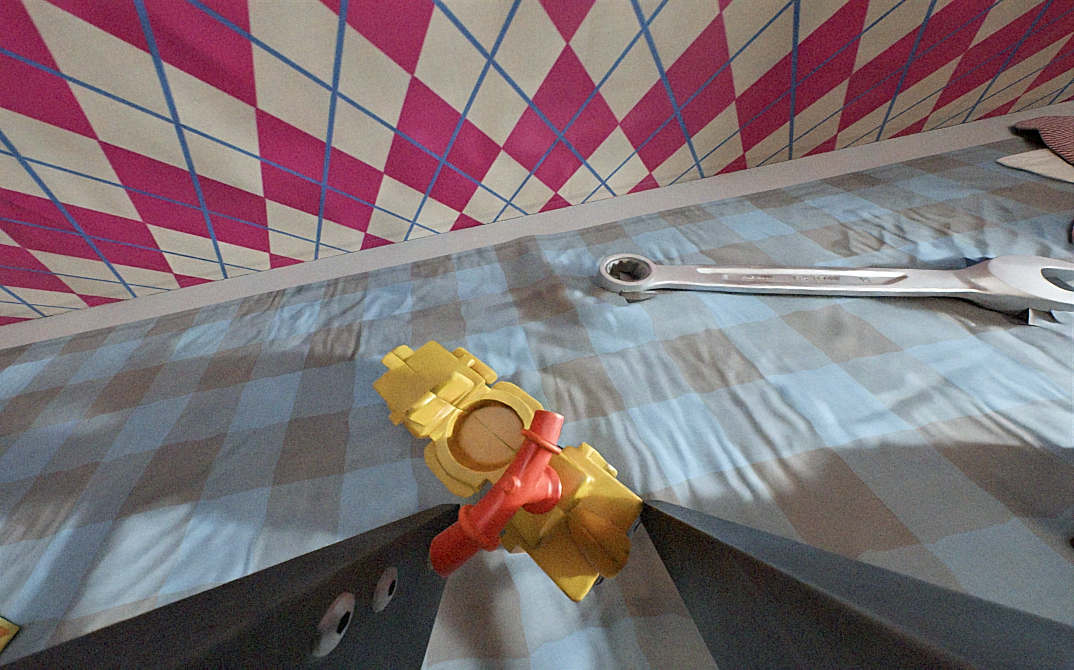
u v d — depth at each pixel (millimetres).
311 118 142
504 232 225
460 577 95
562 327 155
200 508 121
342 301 196
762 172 232
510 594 88
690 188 230
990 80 205
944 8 154
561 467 70
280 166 161
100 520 123
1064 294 118
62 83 114
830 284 139
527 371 143
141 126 132
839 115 206
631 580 89
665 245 189
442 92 143
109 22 102
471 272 197
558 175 206
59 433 156
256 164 157
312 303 198
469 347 157
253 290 219
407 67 131
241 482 126
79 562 114
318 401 147
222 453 136
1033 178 185
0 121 121
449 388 87
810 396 118
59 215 161
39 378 186
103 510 126
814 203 197
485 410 106
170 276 220
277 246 214
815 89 183
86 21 101
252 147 149
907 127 231
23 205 153
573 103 161
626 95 163
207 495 124
